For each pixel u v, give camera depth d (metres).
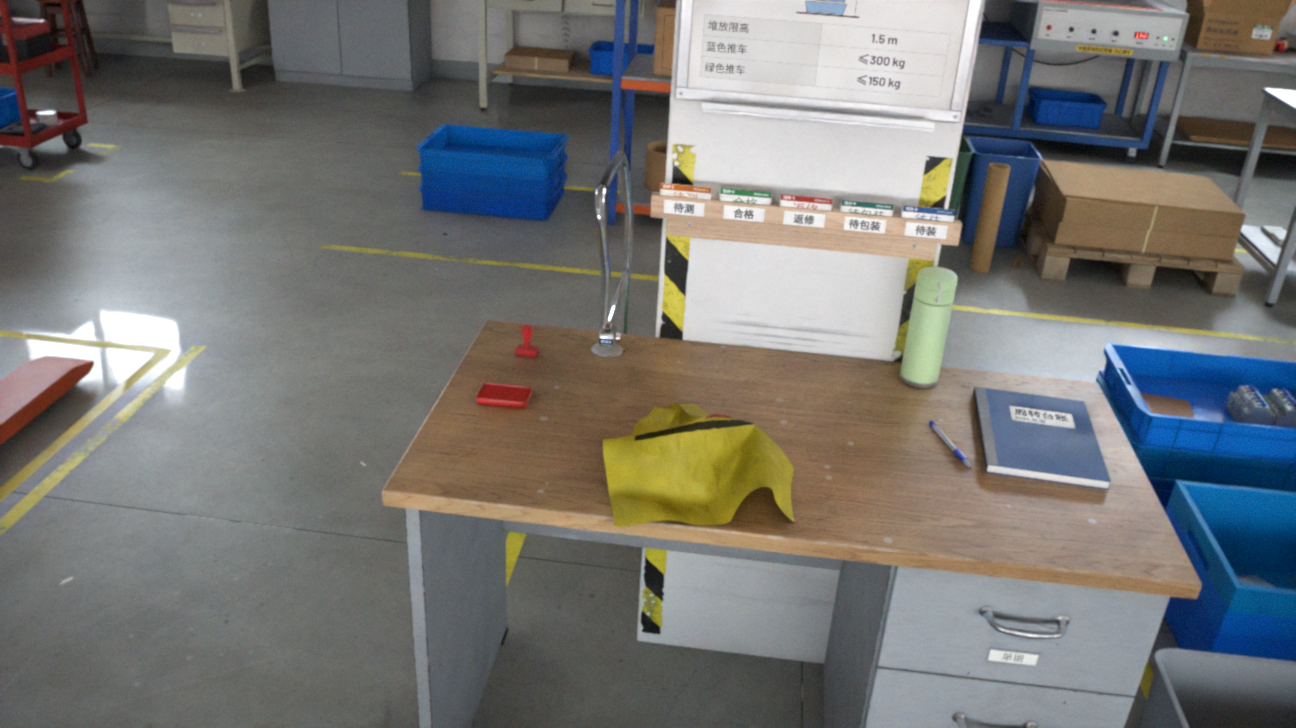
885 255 1.932
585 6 6.054
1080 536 1.558
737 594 2.327
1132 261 4.424
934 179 1.874
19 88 4.844
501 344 2.008
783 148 1.883
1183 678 1.871
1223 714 1.891
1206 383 3.055
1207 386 3.039
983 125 6.171
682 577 2.325
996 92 6.655
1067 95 6.420
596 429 1.755
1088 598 1.542
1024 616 1.569
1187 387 3.027
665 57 4.485
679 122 1.885
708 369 1.963
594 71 6.528
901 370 1.960
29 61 4.890
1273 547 2.536
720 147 1.896
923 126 1.757
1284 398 2.857
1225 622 2.207
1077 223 4.413
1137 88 6.598
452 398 1.820
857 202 1.848
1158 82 5.915
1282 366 3.011
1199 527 2.366
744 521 1.550
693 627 2.382
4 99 5.176
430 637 1.774
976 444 1.776
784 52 1.794
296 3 6.563
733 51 1.803
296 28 6.633
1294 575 2.551
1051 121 6.227
